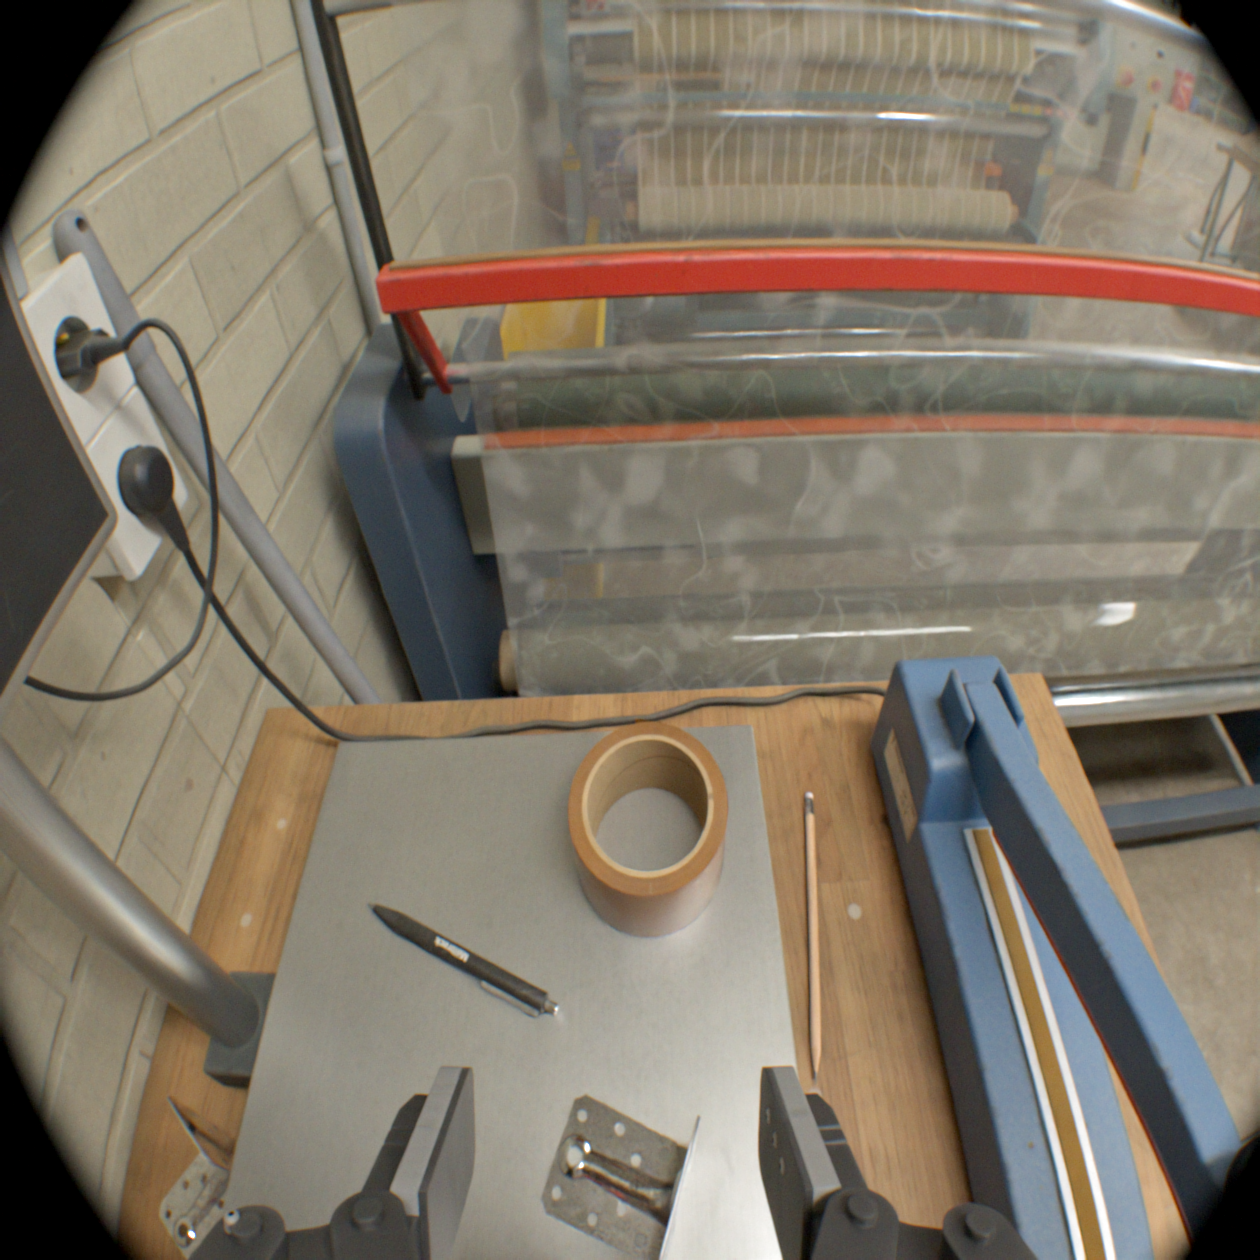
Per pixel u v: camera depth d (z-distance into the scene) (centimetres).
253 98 58.4
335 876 41.6
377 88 89.7
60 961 35.5
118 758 42.6
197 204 51.0
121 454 38.6
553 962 38.3
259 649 61.7
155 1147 39.2
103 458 37.0
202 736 52.5
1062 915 33.5
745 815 43.7
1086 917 31.5
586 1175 31.5
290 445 68.1
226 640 56.3
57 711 37.2
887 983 46.1
